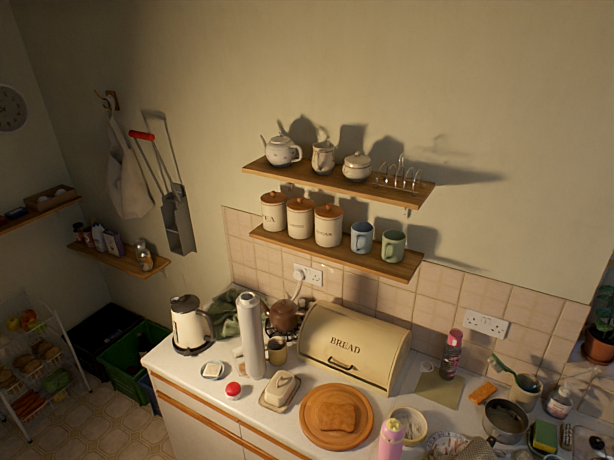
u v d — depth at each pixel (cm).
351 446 137.0
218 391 158.9
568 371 143.1
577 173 114.4
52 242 254.3
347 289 178.2
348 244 156.2
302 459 144.5
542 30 103.7
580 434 140.4
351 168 133.7
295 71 143.4
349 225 162.5
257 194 180.0
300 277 185.0
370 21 123.3
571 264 126.6
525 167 120.4
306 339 165.9
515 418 144.7
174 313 167.6
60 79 212.9
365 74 131.5
